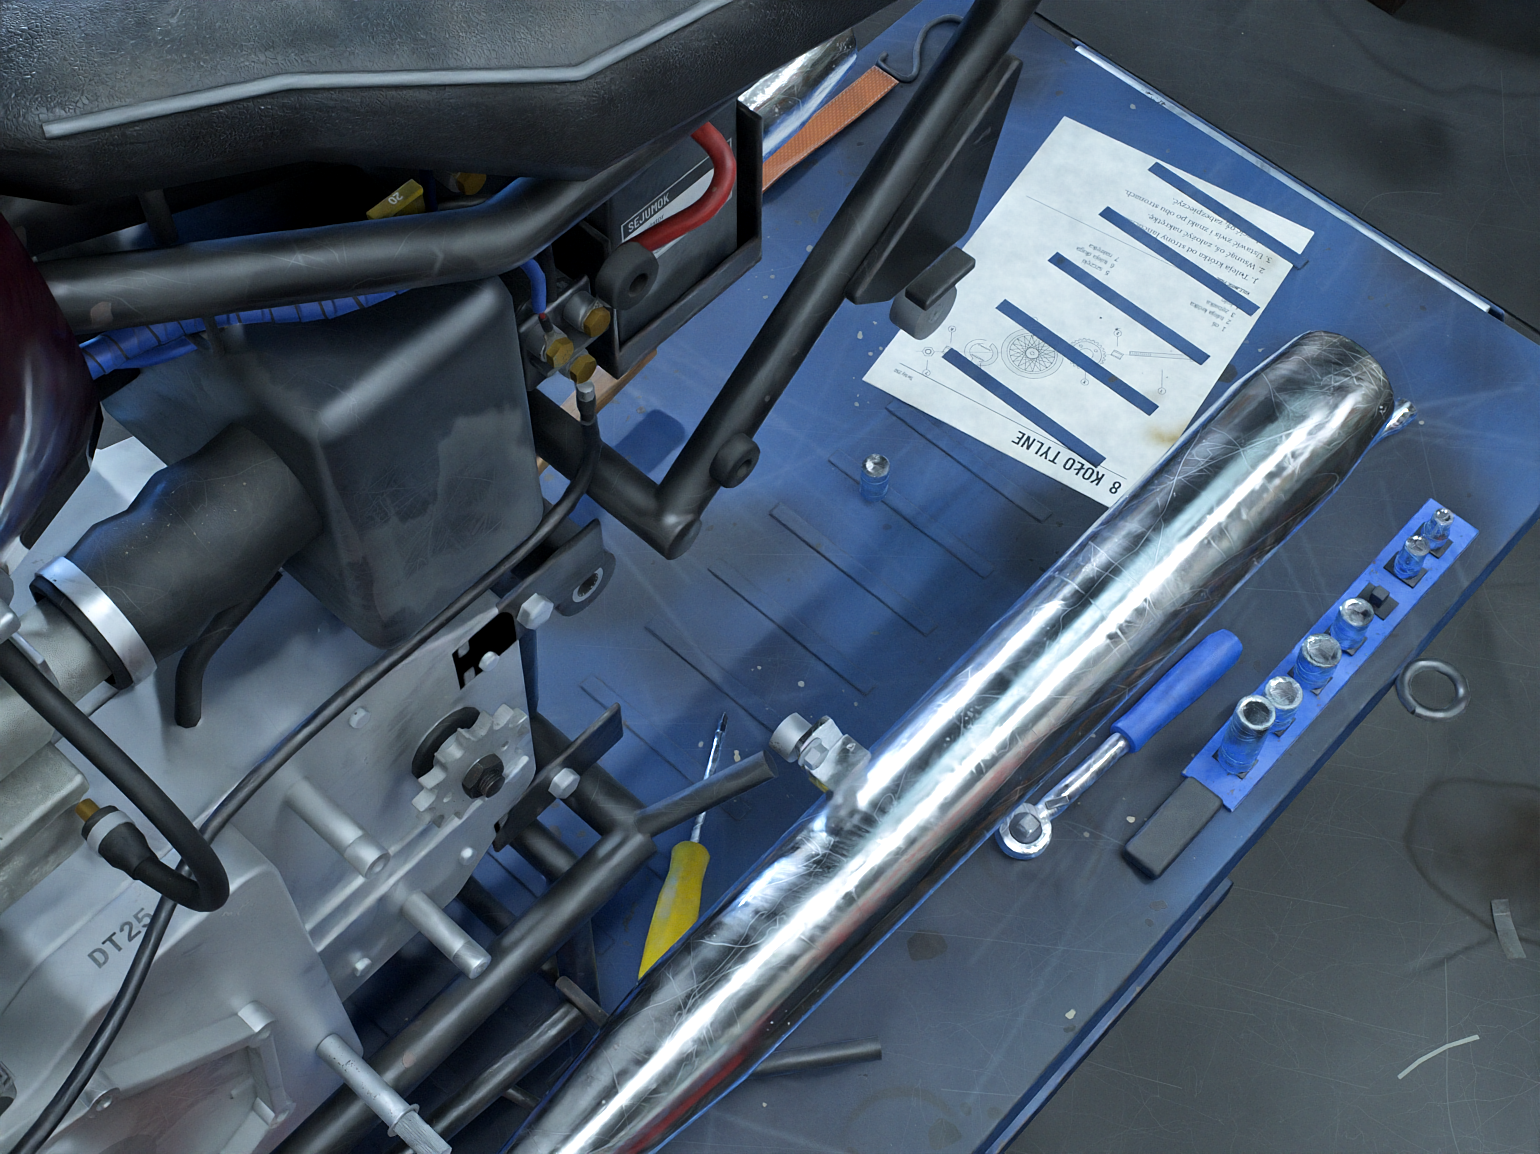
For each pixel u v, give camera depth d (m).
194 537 0.692
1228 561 1.135
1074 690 1.094
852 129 1.608
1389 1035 1.786
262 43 0.551
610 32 0.592
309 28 0.557
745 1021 1.018
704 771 1.328
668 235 0.744
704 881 1.291
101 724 0.819
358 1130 1.005
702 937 1.037
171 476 0.700
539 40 0.583
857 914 1.042
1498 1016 1.795
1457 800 1.899
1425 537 1.408
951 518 1.429
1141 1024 1.788
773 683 1.362
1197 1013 1.793
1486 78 2.354
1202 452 1.153
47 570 0.686
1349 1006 1.798
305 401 0.675
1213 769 1.330
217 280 0.609
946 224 0.854
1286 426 1.155
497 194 0.650
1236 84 2.345
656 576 1.402
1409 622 1.391
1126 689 1.117
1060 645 1.097
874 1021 1.247
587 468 0.840
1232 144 1.609
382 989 1.253
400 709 0.868
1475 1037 1.783
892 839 1.052
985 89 0.815
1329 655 1.348
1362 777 1.909
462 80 0.571
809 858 1.048
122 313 0.602
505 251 0.642
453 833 0.988
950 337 1.506
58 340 0.556
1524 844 1.876
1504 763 1.918
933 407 1.474
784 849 1.059
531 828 1.113
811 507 1.432
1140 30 2.386
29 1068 0.763
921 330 0.886
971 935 1.275
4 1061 0.766
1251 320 1.517
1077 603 1.108
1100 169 1.589
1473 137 2.309
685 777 1.327
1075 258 1.545
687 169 0.799
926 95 0.816
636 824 1.079
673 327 0.857
